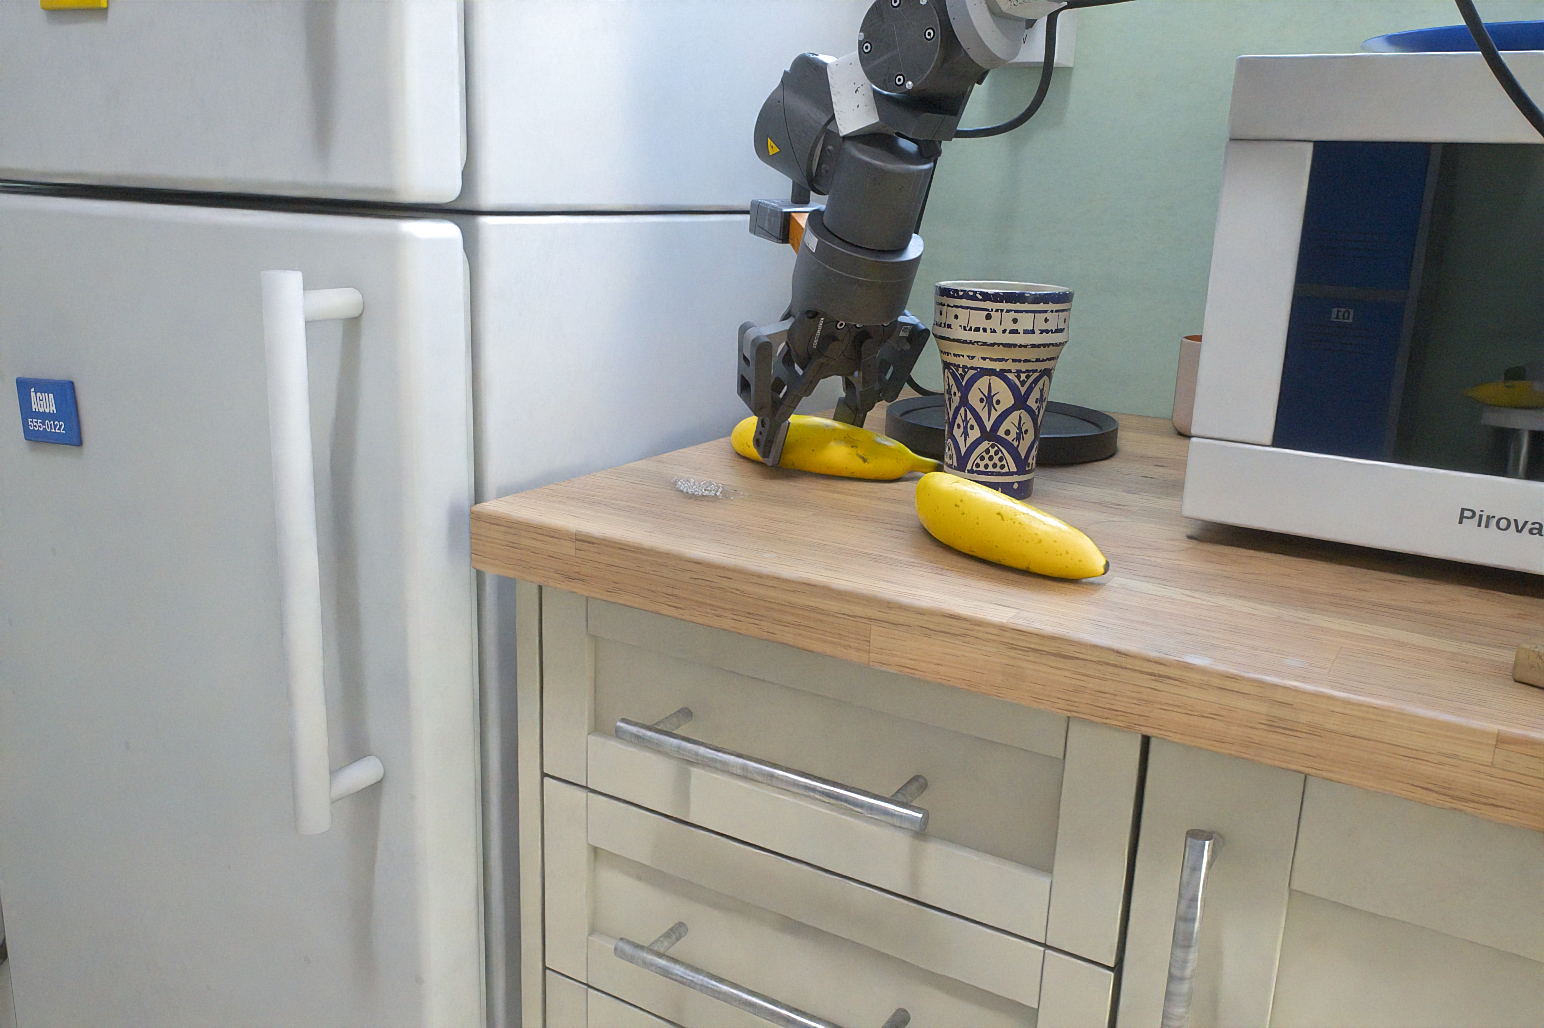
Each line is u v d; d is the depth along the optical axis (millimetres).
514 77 775
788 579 654
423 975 847
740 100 985
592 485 824
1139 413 1166
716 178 974
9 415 976
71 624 989
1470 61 622
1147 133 1115
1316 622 609
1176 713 560
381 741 821
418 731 803
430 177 730
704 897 791
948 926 692
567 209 838
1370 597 651
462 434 786
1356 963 589
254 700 884
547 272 828
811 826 727
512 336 810
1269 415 702
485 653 847
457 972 863
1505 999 558
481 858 884
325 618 826
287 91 749
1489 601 651
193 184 813
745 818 751
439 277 749
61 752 1035
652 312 932
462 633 814
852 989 744
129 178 845
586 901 835
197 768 937
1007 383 794
